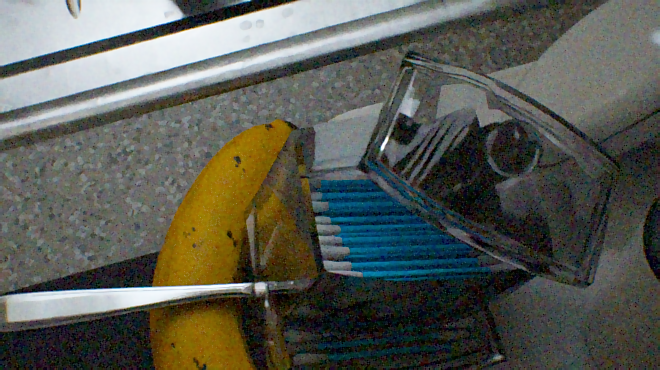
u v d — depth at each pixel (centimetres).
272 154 39.4
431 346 36.1
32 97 44.2
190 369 35.0
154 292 35.1
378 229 33.8
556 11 44.3
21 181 42.8
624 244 39.2
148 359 38.9
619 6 37.4
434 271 32.6
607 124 36.2
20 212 42.2
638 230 29.4
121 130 43.5
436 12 44.2
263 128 40.3
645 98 35.6
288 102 43.4
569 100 37.0
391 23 44.2
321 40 44.1
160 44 44.8
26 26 46.6
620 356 34.3
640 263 28.8
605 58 36.6
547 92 37.8
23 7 47.0
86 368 38.9
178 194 42.0
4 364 39.2
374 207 34.4
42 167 43.0
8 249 41.6
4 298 33.9
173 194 42.0
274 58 43.9
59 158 43.1
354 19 44.6
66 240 41.5
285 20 44.8
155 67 44.4
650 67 35.6
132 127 43.5
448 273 32.8
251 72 43.7
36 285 40.5
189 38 44.8
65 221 41.9
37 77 44.6
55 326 34.0
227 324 35.9
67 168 42.9
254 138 39.5
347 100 43.2
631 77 35.8
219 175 38.2
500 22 44.2
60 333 39.6
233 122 43.2
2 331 33.5
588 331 36.9
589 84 36.7
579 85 36.9
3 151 43.5
